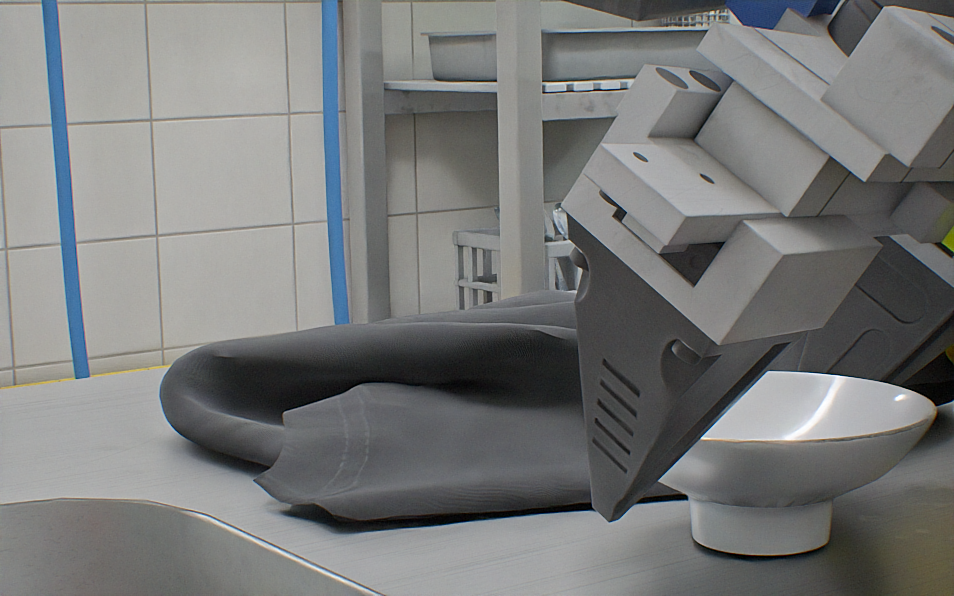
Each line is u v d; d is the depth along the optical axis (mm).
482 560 380
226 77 2280
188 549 428
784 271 297
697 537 386
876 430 394
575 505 423
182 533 429
